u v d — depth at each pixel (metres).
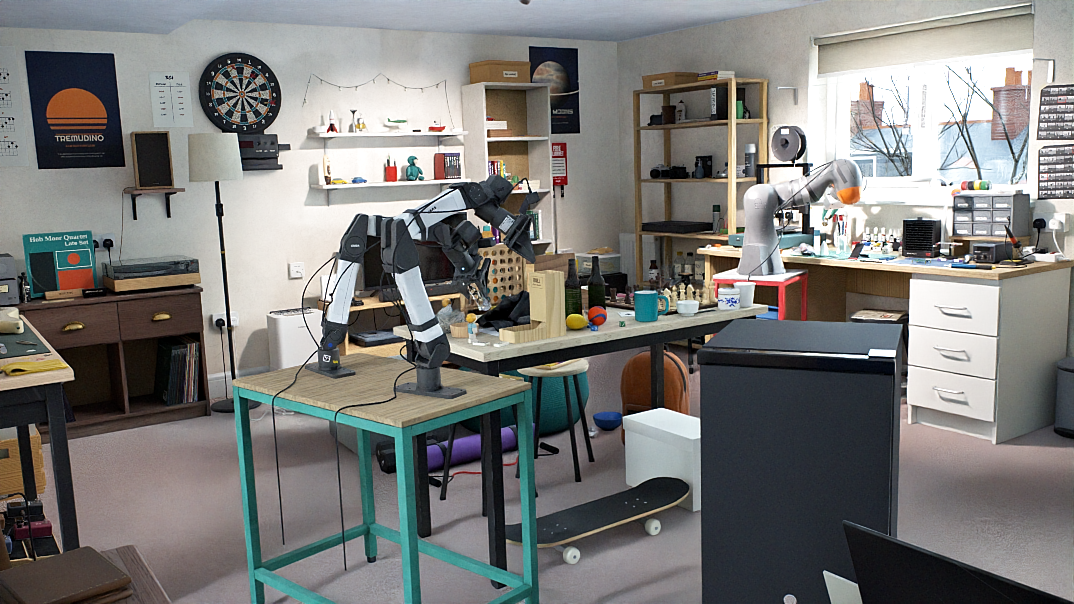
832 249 5.069
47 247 4.617
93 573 0.876
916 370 4.301
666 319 3.120
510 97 6.260
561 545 3.023
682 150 6.312
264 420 4.849
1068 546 2.992
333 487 3.793
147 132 4.804
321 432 4.595
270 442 4.453
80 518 3.547
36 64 4.700
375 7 4.950
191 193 5.194
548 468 3.933
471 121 5.996
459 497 3.626
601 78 6.708
